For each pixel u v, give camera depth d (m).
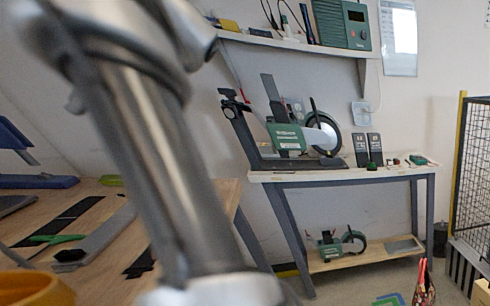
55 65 0.296
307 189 1.964
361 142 1.569
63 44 0.286
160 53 0.315
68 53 0.288
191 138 0.326
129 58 0.300
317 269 1.931
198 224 0.297
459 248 1.936
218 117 1.624
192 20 0.588
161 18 0.343
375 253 2.137
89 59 0.292
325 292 2.075
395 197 2.243
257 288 0.303
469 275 1.891
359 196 2.125
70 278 0.704
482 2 1.799
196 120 1.606
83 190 1.107
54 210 0.969
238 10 1.464
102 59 0.294
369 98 1.810
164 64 0.323
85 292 0.666
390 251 2.147
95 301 0.643
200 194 0.307
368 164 1.586
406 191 2.251
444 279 2.243
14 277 0.511
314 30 1.576
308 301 1.987
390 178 1.699
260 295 0.304
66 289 0.498
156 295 0.267
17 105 1.439
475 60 1.939
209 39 0.606
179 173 0.300
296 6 1.516
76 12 0.281
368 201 2.175
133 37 0.300
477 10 1.808
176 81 0.340
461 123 1.791
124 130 0.286
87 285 0.685
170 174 0.295
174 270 0.265
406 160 1.790
